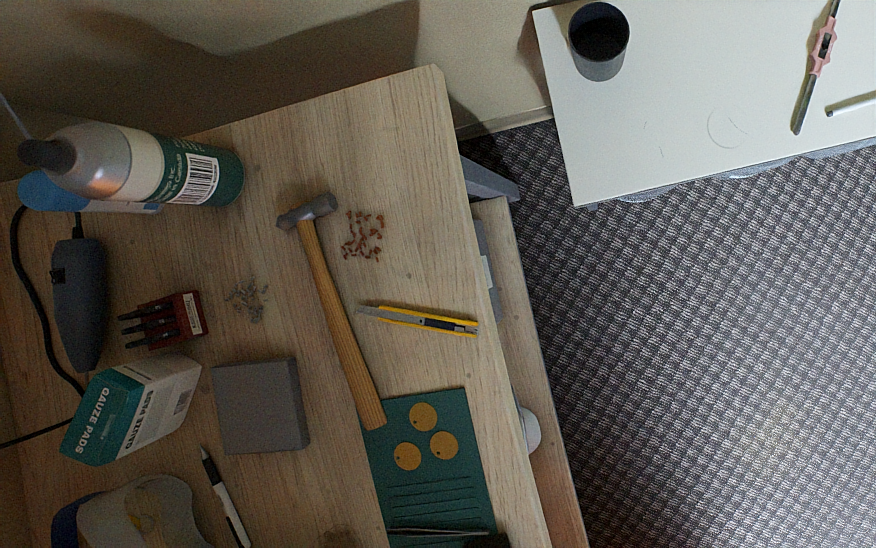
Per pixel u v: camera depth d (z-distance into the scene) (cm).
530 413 117.6
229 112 81.5
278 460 53.7
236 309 53.6
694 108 72.7
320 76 78.5
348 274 54.2
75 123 67.3
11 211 54.4
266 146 54.5
